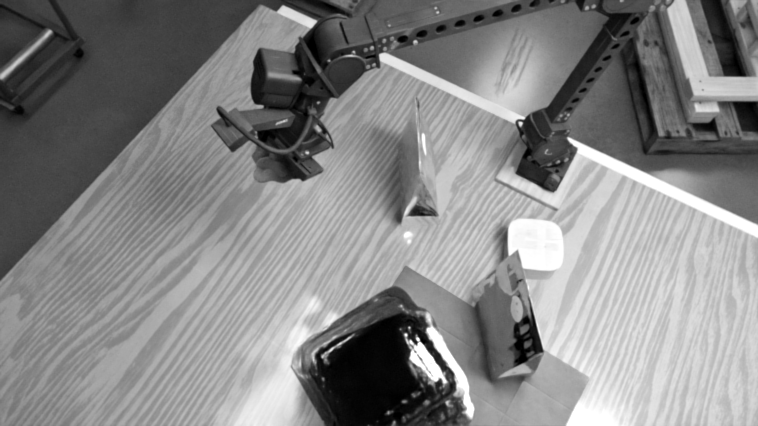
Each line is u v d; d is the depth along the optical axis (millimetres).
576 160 1305
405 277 1194
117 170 1300
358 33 746
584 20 2577
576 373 1111
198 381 1098
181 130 1349
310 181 1292
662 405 1087
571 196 1281
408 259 1212
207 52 2477
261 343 1131
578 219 1256
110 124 2310
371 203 1269
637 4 811
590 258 1216
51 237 1227
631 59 2411
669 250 1226
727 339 1143
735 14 2369
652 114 2200
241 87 1406
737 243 1235
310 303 1168
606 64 973
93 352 1121
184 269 1198
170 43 2497
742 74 2302
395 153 1327
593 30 2552
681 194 1289
